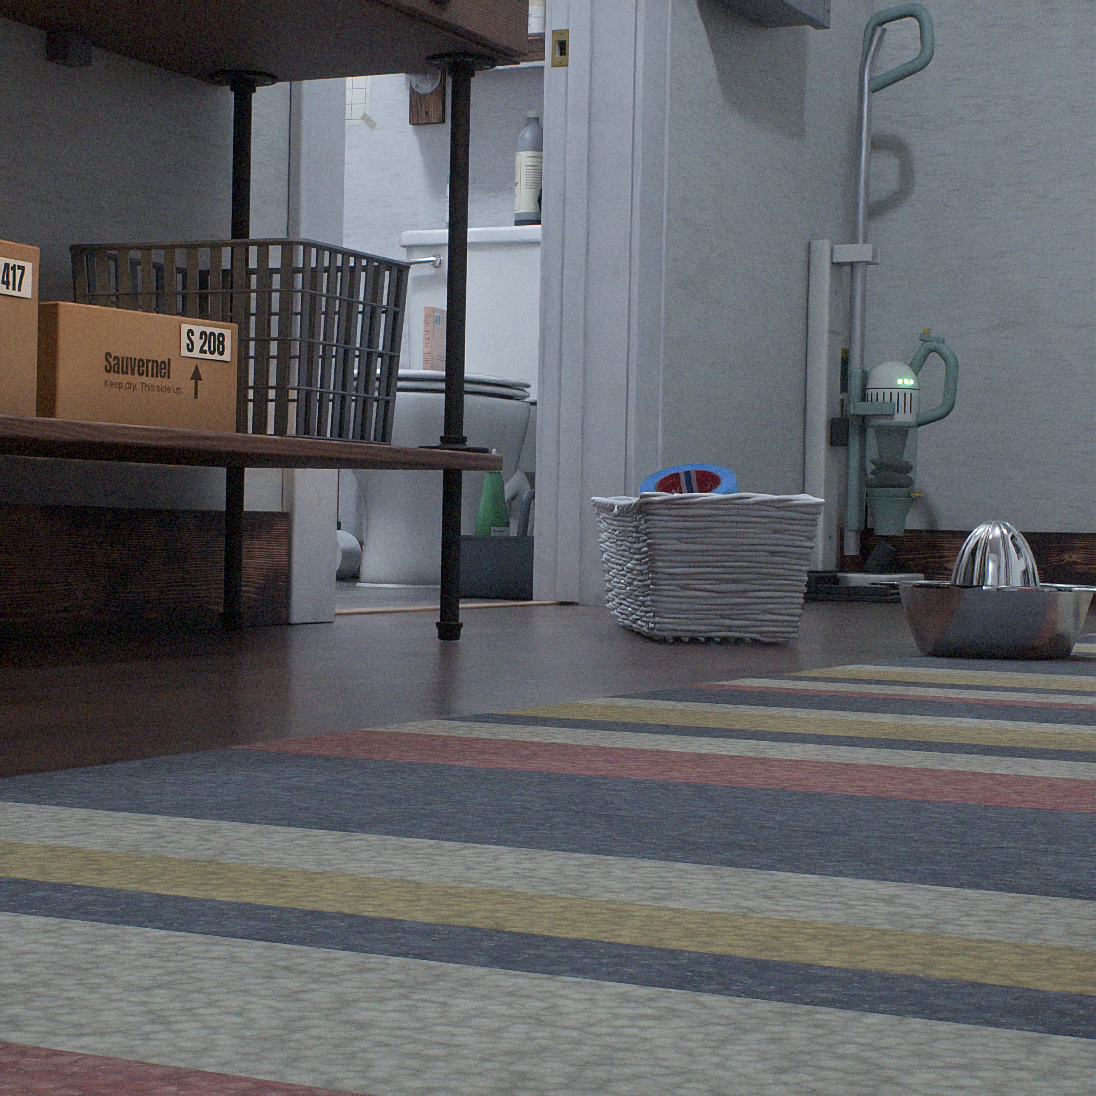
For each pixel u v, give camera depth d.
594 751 1.333
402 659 2.237
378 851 0.908
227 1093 0.522
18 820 0.977
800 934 0.743
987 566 2.461
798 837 0.981
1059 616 2.421
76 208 2.543
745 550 2.639
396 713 1.605
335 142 2.986
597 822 1.015
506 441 4.803
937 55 4.845
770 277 4.413
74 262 2.420
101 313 2.116
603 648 2.522
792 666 2.267
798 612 2.654
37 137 2.481
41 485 2.500
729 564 2.638
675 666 2.223
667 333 3.985
